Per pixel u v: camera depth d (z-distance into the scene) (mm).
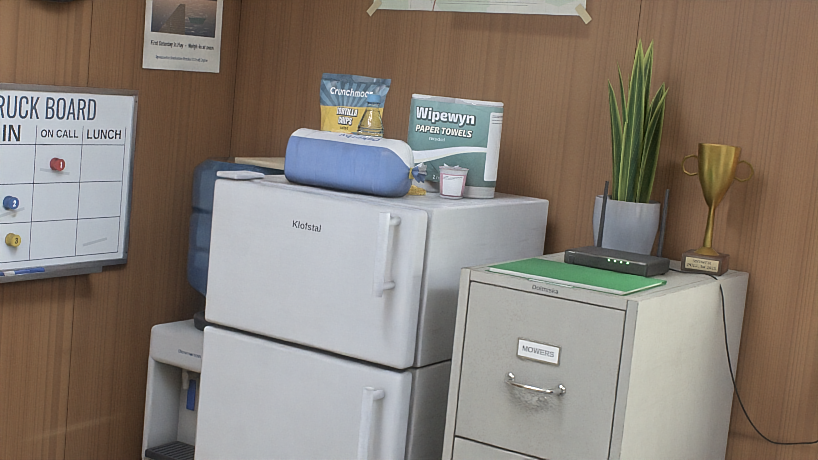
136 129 3353
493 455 2502
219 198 2854
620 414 2349
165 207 3490
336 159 2774
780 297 2828
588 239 3075
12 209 3031
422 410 2705
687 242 2939
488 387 2499
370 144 2744
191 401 3433
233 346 2855
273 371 2796
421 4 3295
